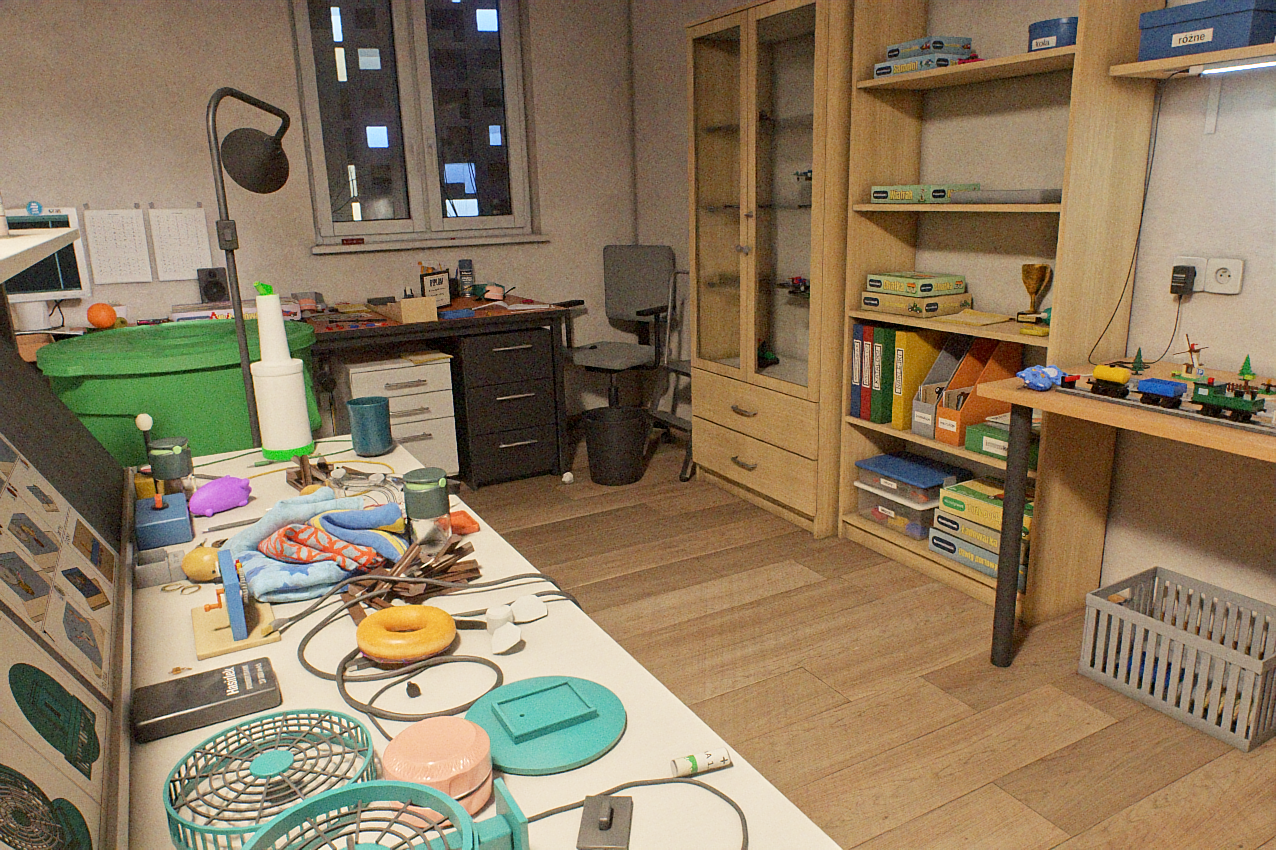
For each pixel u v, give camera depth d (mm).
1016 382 2157
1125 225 2326
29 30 3388
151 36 3576
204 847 658
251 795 739
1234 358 2215
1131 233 2345
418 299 3453
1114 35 2152
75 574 1006
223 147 2188
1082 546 2542
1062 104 2488
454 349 3726
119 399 2197
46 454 1233
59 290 3447
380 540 1164
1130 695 2148
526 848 602
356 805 710
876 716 2104
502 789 629
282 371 1653
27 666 749
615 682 893
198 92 3695
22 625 796
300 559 1098
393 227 4287
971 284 2857
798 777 1895
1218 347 2245
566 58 4412
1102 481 2521
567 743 776
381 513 1180
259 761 728
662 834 681
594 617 2633
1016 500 2181
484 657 949
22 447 1157
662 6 4248
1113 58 2168
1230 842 1675
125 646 960
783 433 3205
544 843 675
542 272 4593
